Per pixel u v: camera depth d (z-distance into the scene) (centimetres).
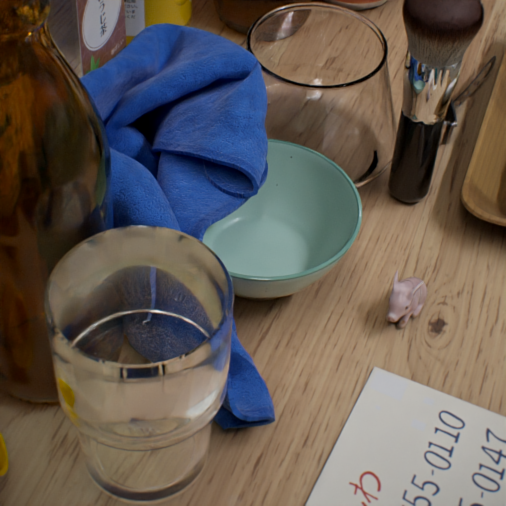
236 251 52.4
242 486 44.7
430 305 52.2
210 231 52.8
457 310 52.0
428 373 49.3
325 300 52.1
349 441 46.4
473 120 62.2
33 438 45.8
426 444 46.6
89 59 52.5
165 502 44.0
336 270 53.5
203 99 53.1
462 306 52.2
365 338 50.5
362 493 44.7
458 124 61.8
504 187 57.7
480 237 55.6
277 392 48.1
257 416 44.8
